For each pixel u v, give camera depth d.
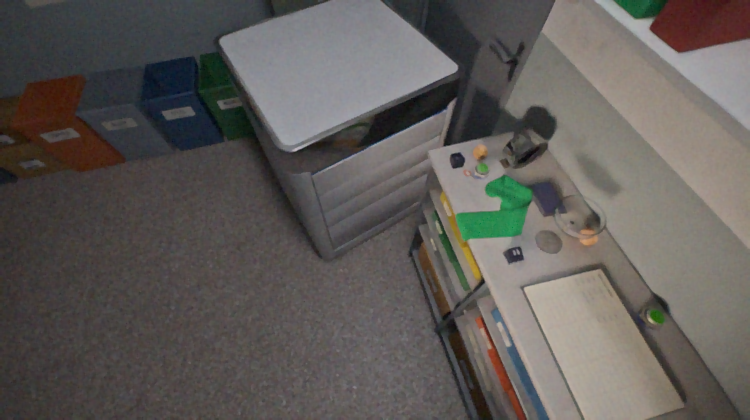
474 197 0.940
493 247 0.859
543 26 0.936
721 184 0.609
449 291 1.321
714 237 0.641
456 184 0.964
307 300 1.712
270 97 1.088
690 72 0.394
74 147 1.982
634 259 0.827
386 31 1.283
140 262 1.825
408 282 1.761
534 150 0.968
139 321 1.660
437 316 1.573
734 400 0.671
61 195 2.059
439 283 1.459
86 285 1.758
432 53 1.209
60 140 1.916
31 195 2.060
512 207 0.918
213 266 1.811
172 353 1.582
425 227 1.472
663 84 0.665
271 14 2.016
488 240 0.869
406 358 1.566
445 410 1.456
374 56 1.201
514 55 1.176
